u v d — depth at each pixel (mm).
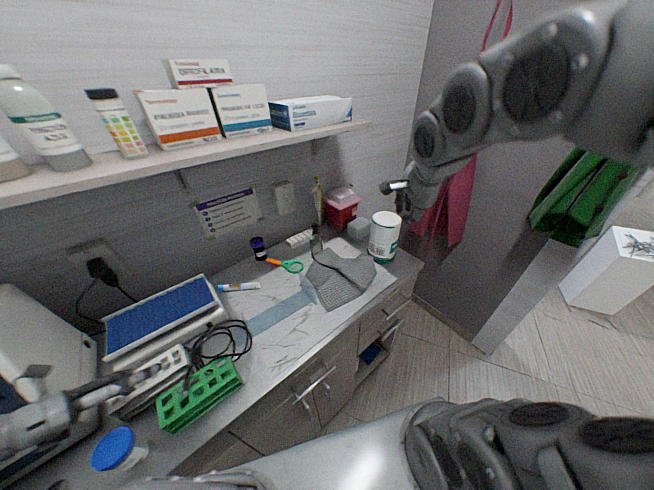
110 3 411
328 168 953
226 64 498
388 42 849
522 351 1474
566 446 183
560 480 181
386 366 1412
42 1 366
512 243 1063
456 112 222
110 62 445
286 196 831
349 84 826
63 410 311
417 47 956
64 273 551
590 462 161
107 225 563
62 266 543
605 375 1351
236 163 698
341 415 1214
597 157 631
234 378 534
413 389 1309
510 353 1465
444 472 343
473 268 1275
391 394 1290
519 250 1052
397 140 1169
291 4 595
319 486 423
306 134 605
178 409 443
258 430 617
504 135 194
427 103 1083
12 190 341
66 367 463
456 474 310
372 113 967
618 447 159
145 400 482
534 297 1090
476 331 1451
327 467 444
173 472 424
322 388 805
